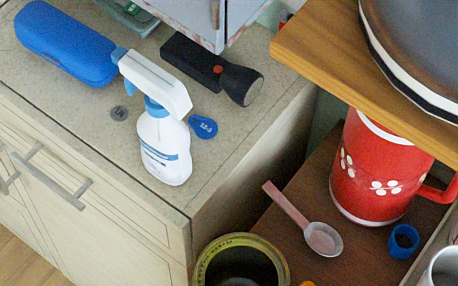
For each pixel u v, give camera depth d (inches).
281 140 42.54
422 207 41.19
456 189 35.82
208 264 34.53
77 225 50.89
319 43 21.56
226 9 31.06
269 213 40.83
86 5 42.83
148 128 33.68
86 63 38.34
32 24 39.51
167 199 36.79
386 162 34.16
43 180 40.05
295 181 41.84
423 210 41.10
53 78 40.26
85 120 38.98
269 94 40.01
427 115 20.40
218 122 39.07
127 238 44.47
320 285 38.83
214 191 37.07
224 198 39.22
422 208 41.15
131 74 31.03
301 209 40.99
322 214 40.86
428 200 41.41
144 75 30.72
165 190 37.04
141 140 34.75
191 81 40.33
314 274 39.13
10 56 40.94
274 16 41.10
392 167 34.41
